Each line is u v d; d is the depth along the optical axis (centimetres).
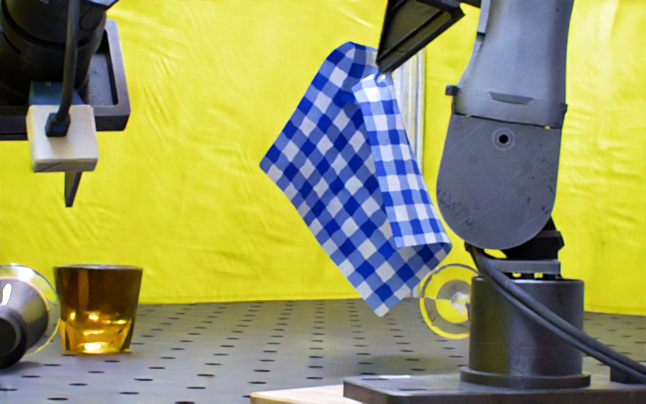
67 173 98.9
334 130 119.0
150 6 175.0
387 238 122.6
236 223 184.6
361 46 117.7
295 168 117.1
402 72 202.5
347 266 122.6
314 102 117.6
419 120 202.3
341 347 126.1
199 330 139.8
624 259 180.5
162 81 176.8
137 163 174.4
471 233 80.4
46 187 166.3
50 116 84.2
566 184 186.9
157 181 176.8
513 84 79.9
